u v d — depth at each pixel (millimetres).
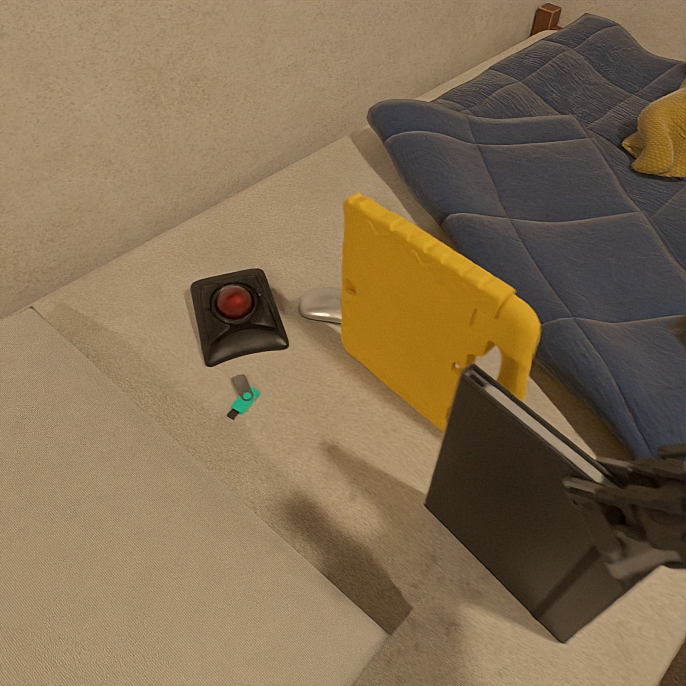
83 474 569
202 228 976
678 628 602
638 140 1089
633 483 408
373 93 1257
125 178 943
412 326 657
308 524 660
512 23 1485
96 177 906
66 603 491
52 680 459
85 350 811
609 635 587
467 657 574
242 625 495
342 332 792
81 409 633
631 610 602
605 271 853
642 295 823
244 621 498
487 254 846
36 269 921
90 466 576
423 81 1358
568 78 1265
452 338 613
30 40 735
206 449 719
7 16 704
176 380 783
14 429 604
